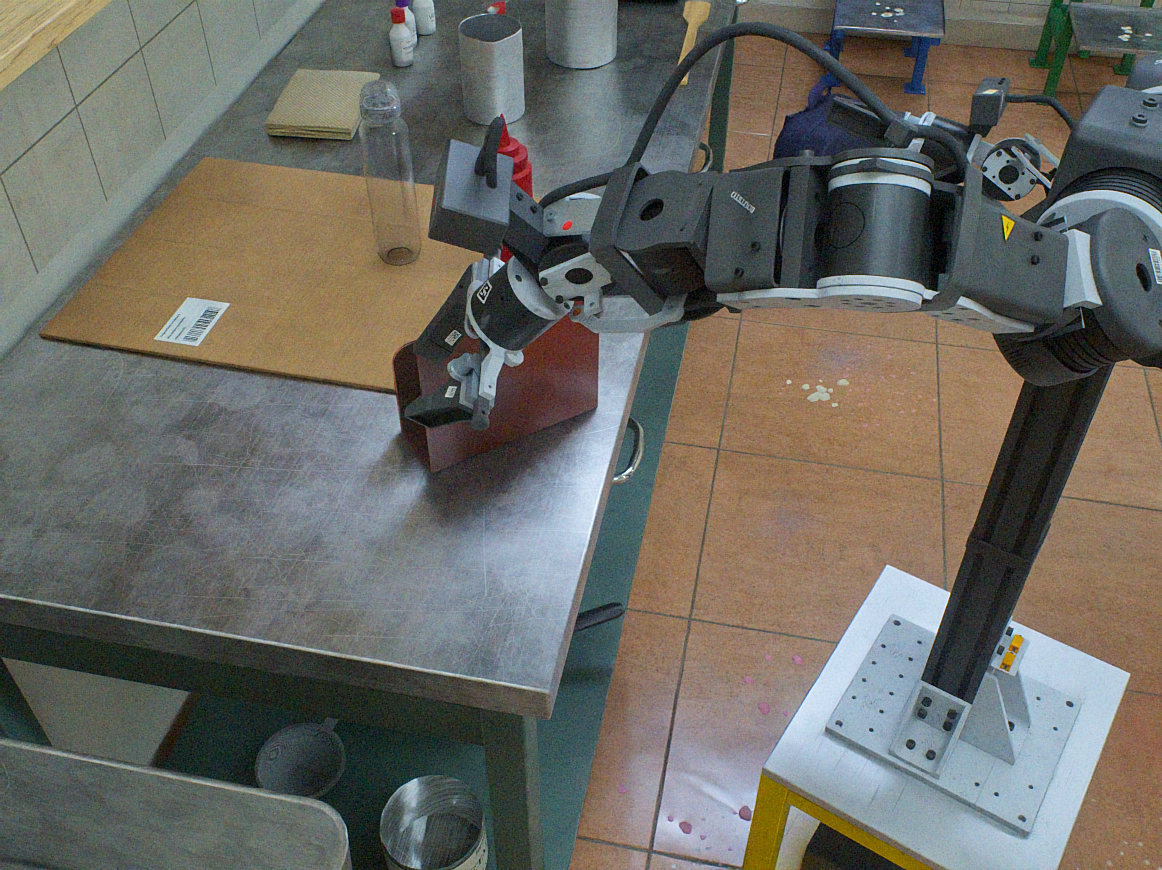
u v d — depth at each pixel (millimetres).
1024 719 1323
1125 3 3589
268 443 1085
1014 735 1319
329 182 1423
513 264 805
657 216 712
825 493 2283
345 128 1499
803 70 3649
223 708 1690
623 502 1991
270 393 1138
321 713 1047
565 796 1583
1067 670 1404
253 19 1637
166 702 1676
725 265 683
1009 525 1100
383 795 1585
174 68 1450
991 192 1178
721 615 2062
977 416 2447
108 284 1267
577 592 961
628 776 1827
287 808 867
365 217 1364
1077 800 1277
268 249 1316
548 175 1442
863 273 632
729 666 1981
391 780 1602
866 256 632
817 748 1326
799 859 1567
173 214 1371
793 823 1605
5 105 1151
